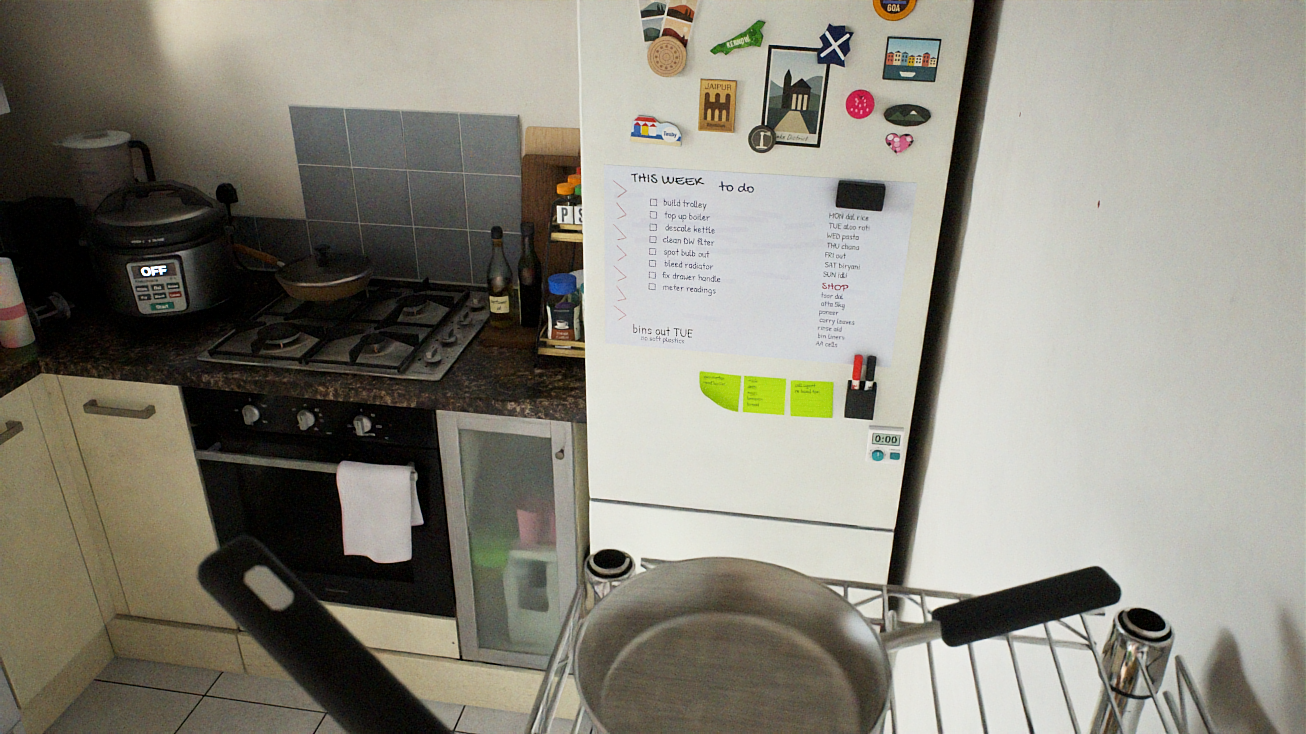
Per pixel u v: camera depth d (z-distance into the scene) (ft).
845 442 5.702
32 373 7.013
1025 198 3.768
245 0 7.661
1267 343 1.756
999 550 3.718
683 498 6.077
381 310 7.844
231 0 7.680
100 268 7.417
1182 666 1.744
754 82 4.867
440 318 7.708
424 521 7.199
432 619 7.635
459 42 7.523
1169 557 2.114
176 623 8.164
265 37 7.769
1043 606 1.616
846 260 5.199
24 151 8.615
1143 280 2.411
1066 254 3.125
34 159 8.634
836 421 5.650
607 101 5.035
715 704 1.634
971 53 5.363
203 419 7.118
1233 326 1.898
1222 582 1.855
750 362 5.572
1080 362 2.879
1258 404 1.771
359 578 7.570
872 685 1.584
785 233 5.189
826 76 4.794
